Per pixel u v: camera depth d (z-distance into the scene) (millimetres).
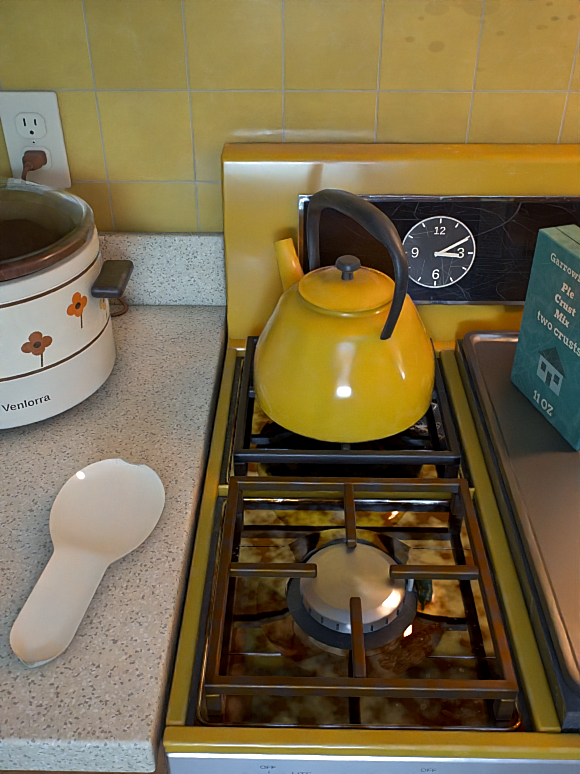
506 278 939
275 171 890
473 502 765
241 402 833
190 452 788
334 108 900
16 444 799
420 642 626
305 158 884
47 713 552
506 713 565
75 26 855
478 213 902
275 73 879
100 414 841
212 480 771
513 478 722
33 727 543
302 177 892
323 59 870
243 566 644
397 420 772
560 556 654
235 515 702
